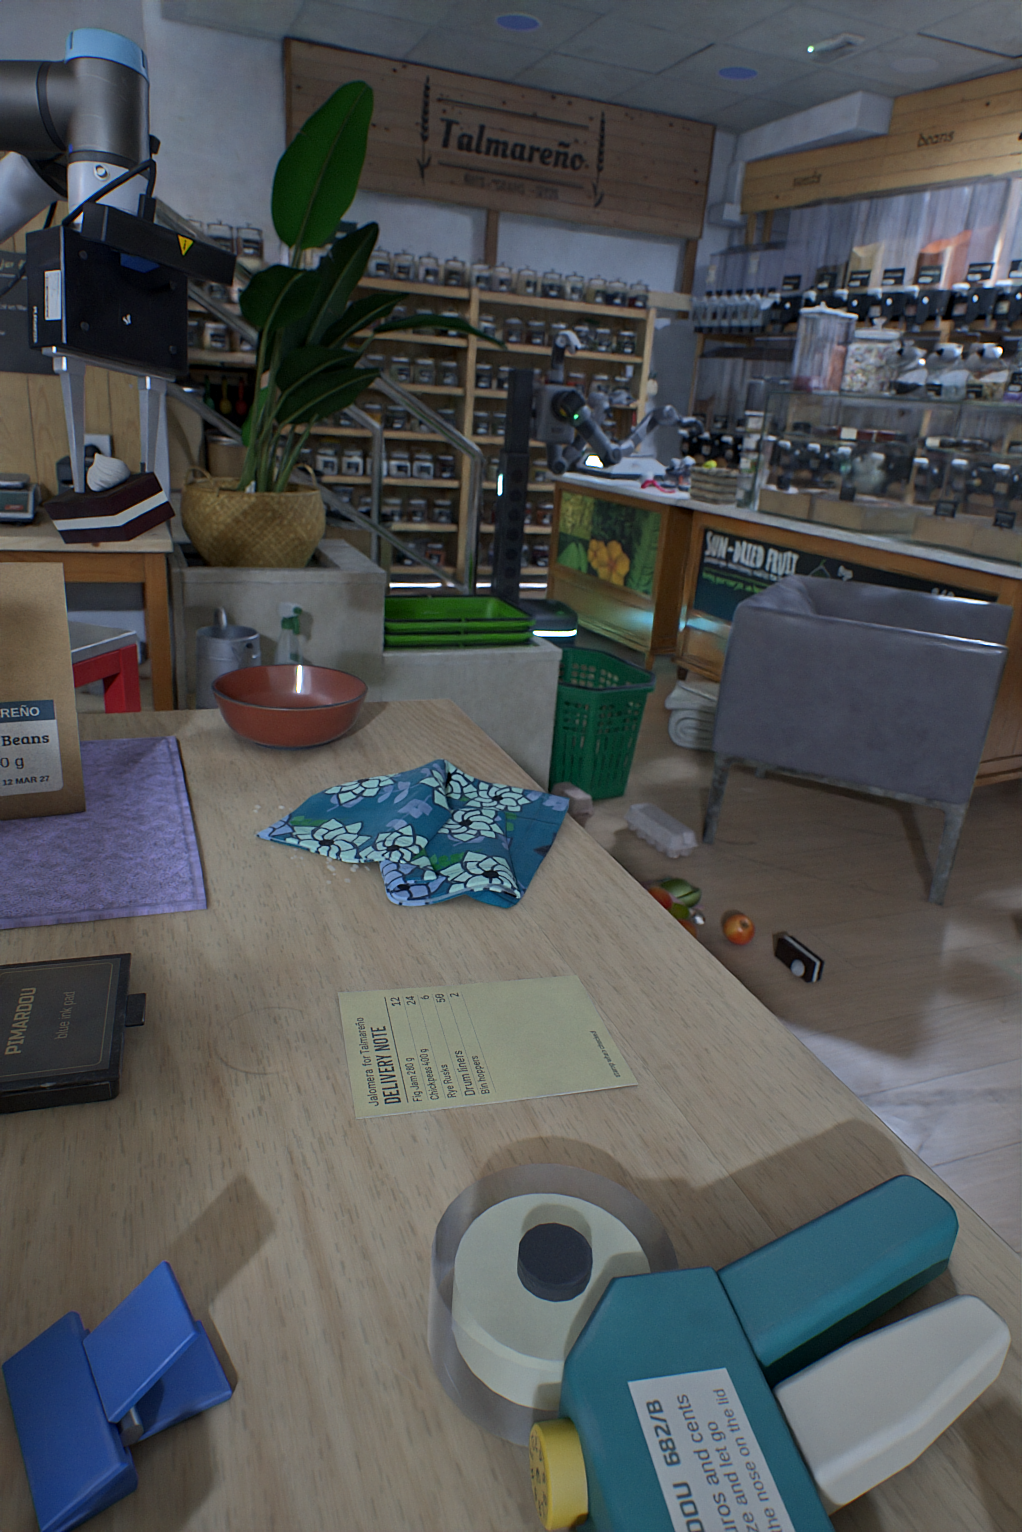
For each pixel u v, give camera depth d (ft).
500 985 1.937
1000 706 10.573
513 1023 1.824
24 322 7.489
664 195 19.244
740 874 8.968
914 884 9.042
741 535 13.350
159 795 2.635
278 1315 1.225
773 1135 1.596
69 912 2.049
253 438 7.925
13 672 2.303
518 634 9.086
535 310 19.430
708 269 19.411
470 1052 1.735
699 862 9.140
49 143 2.613
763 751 8.947
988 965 7.776
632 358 19.501
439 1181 1.451
